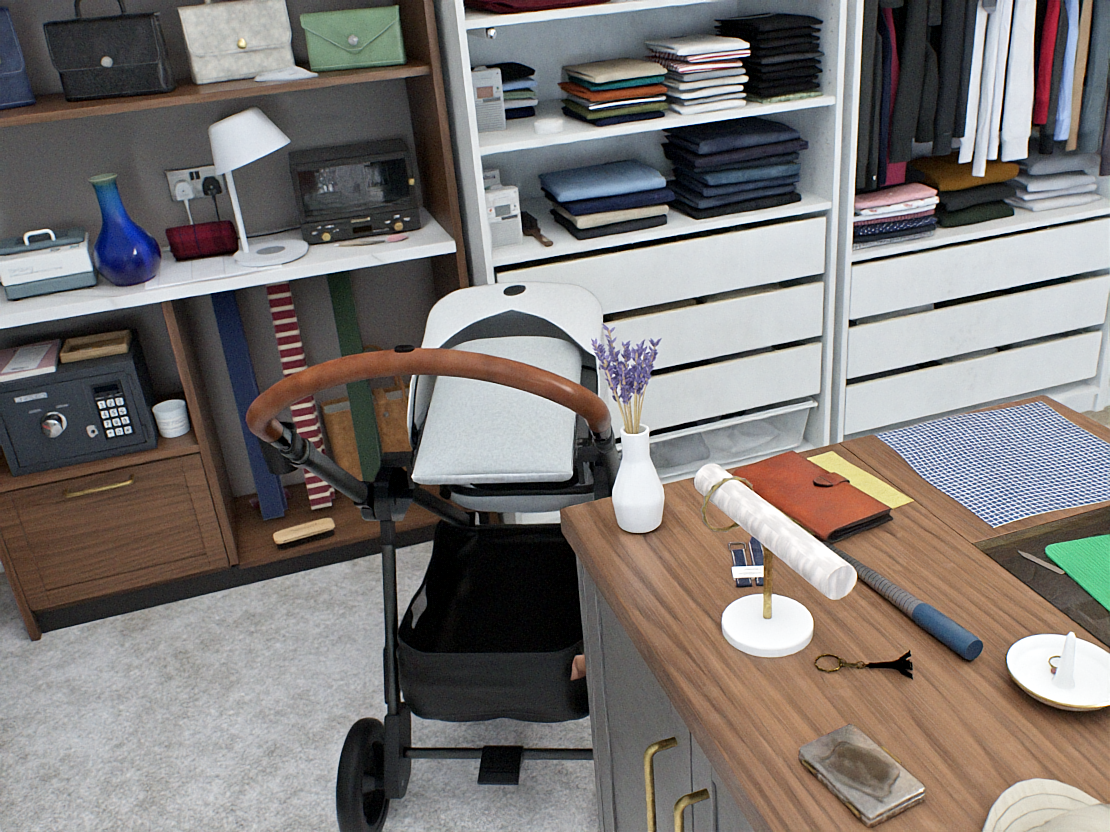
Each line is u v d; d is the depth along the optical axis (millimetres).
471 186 2552
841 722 1012
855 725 1006
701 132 2769
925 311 3182
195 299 2938
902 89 2746
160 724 2435
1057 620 1123
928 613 1113
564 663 1896
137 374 2616
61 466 2638
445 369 1378
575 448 2010
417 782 2203
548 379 1388
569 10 2402
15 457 2593
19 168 2667
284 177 2877
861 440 1525
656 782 1311
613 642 1370
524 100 2774
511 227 2662
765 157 2760
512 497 2548
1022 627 1117
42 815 2207
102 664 2659
